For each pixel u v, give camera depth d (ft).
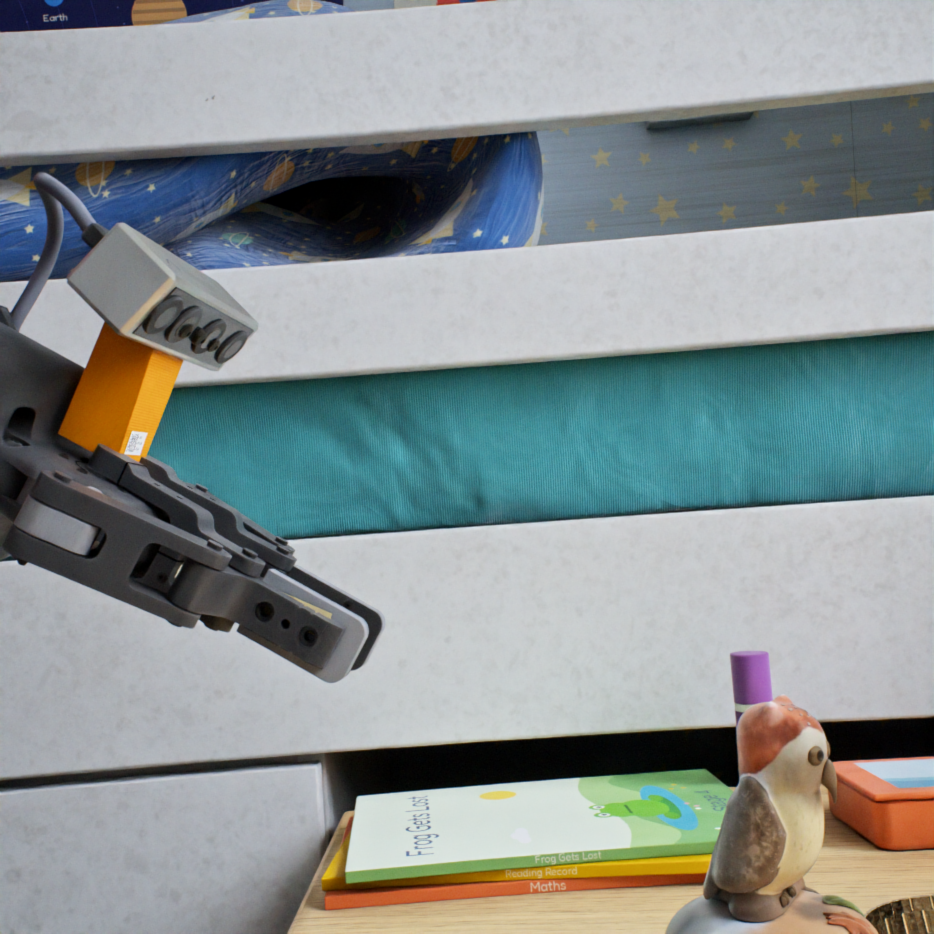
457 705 2.385
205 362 1.402
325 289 2.419
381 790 3.565
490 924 1.724
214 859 2.386
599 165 5.695
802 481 2.459
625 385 2.458
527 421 2.466
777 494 2.466
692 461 2.465
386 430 2.479
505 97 2.423
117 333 1.179
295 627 1.209
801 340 2.424
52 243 1.402
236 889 2.383
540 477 2.455
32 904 2.391
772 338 2.397
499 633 2.388
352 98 2.430
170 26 2.443
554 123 2.442
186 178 2.494
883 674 2.370
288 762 2.461
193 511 1.233
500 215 2.491
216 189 2.526
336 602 1.331
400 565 2.397
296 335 2.417
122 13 5.761
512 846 1.893
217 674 2.398
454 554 2.395
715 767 5.591
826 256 2.399
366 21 2.434
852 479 2.454
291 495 2.483
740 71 2.415
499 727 2.382
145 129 2.437
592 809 2.091
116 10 5.762
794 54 2.413
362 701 2.390
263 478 2.481
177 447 2.478
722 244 2.404
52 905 2.390
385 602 2.395
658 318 2.402
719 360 2.446
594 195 5.691
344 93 2.431
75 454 1.319
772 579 2.380
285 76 2.435
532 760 5.610
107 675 2.403
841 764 2.181
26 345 1.304
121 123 2.439
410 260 2.417
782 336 2.396
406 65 2.430
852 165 5.668
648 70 2.419
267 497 2.480
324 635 1.206
